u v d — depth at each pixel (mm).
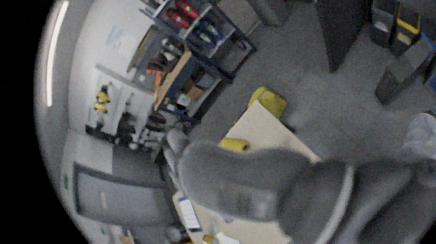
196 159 84
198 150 89
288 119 1397
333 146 1052
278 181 68
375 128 879
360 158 868
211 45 1662
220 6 3989
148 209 1455
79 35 575
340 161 66
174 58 1541
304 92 1409
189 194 85
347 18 899
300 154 80
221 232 536
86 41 721
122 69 1347
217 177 77
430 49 353
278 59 1765
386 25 762
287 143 592
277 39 1915
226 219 526
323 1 638
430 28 356
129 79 1491
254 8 1854
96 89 1050
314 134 1194
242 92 1890
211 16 1759
